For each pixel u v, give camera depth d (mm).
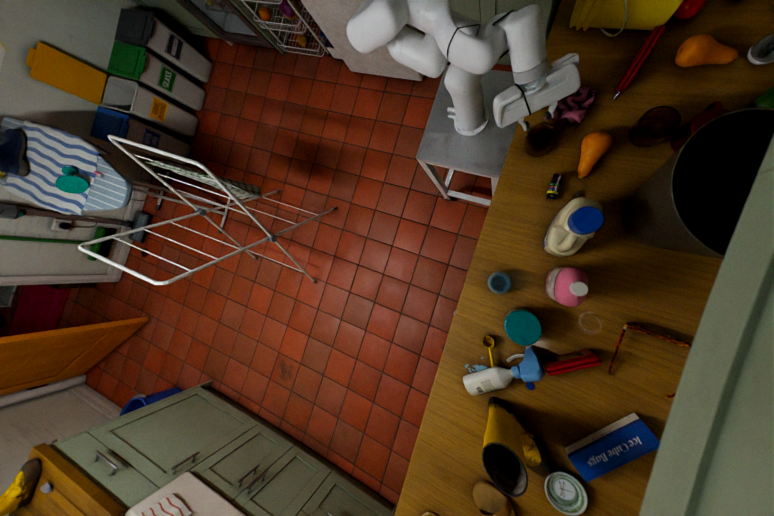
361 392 2022
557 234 803
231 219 2487
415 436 1890
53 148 1743
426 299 1926
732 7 827
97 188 1617
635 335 833
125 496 1486
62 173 1707
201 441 1877
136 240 2722
